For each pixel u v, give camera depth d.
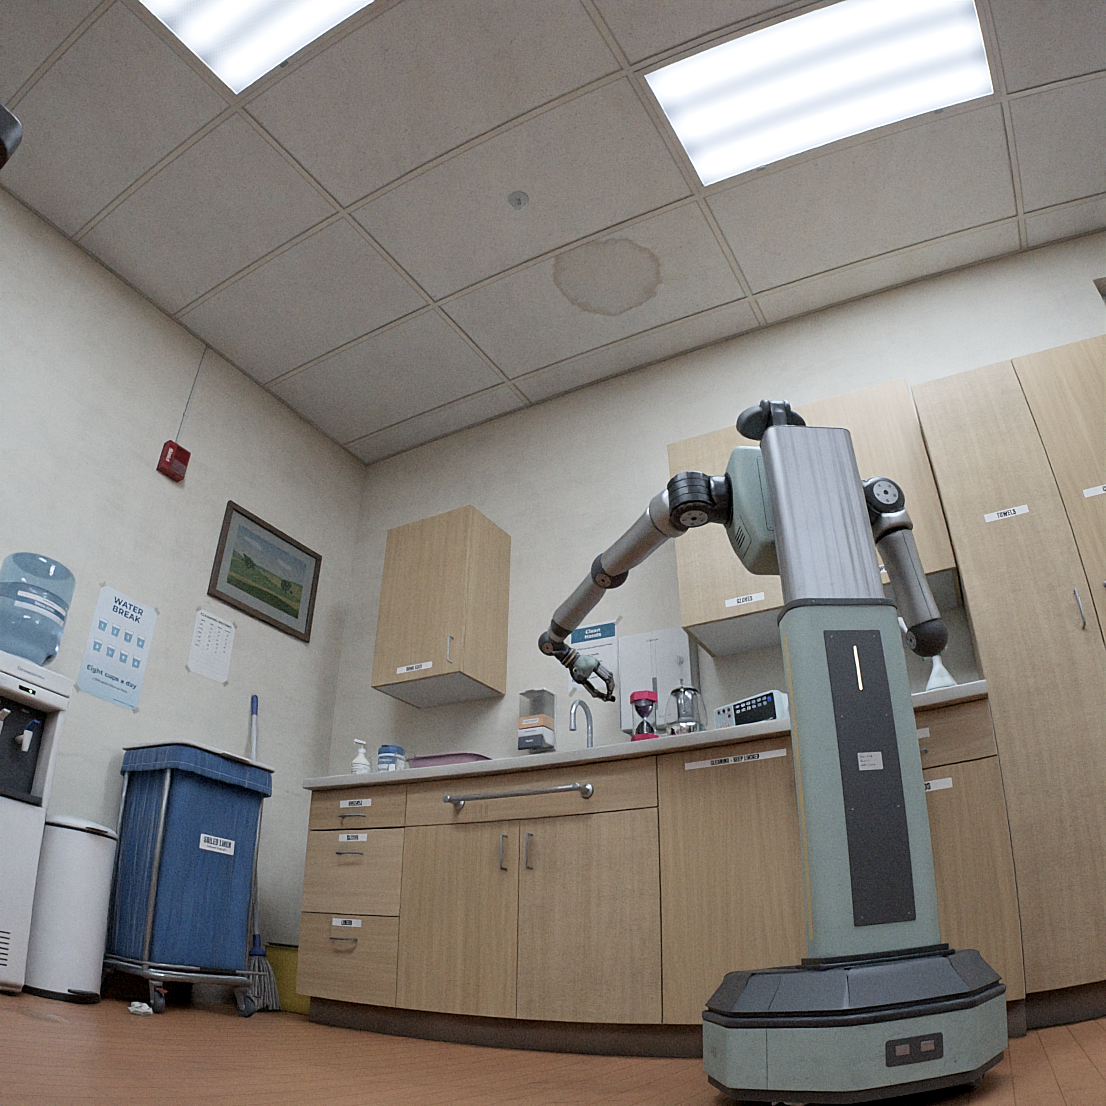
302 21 2.174
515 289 3.297
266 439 3.809
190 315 3.381
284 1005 2.764
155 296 3.261
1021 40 2.071
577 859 2.219
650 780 2.215
